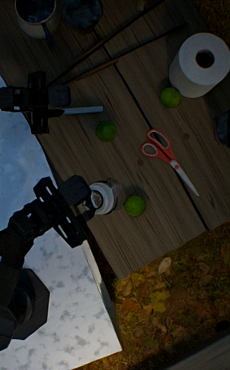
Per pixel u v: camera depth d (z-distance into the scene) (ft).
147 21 5.834
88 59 5.887
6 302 4.825
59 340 6.459
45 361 6.483
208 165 5.916
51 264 6.403
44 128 5.352
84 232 4.529
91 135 5.942
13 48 5.908
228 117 5.363
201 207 5.949
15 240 4.320
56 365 6.481
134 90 5.891
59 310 6.435
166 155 6.030
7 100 5.075
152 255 6.004
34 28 5.586
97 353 6.453
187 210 5.957
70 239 4.547
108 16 5.846
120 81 5.890
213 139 5.895
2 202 6.376
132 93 5.895
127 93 5.896
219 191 5.930
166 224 5.976
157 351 8.659
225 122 5.367
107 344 6.442
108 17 5.847
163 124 5.905
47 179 4.599
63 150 5.964
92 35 5.867
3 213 6.384
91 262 8.135
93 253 8.585
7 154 6.337
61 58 5.897
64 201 4.369
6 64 5.923
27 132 6.311
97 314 6.422
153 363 8.671
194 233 5.971
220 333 8.537
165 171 5.938
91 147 5.950
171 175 5.939
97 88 5.905
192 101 5.876
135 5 5.826
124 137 5.930
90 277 6.396
